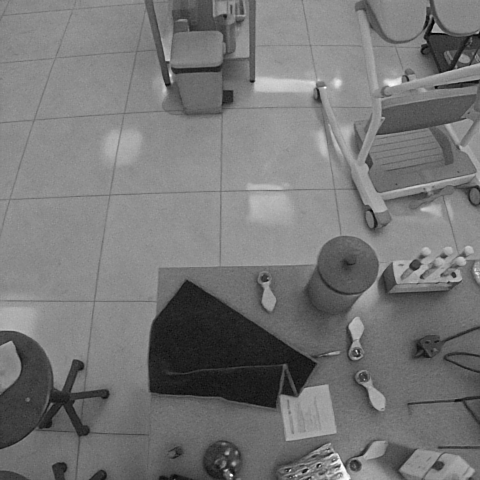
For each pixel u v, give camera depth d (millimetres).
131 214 2026
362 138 2070
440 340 831
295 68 2470
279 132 2236
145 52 2583
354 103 2327
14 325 1781
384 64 2481
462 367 829
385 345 878
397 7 1523
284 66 2480
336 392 837
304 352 878
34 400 1093
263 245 1932
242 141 2213
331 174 2103
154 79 2459
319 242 1931
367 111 2297
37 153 2228
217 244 1940
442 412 808
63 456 1530
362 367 859
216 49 1964
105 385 1659
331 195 2045
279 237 1948
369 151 1996
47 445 1549
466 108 1807
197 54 1946
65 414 1605
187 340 892
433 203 2012
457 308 909
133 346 1732
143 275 1879
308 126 2251
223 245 1937
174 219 2007
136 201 2060
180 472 774
